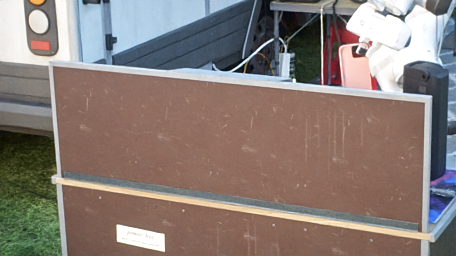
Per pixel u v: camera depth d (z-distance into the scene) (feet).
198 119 9.266
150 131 9.520
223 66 18.599
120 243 10.014
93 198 10.004
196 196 9.495
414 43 10.805
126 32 15.662
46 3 14.559
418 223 8.632
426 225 8.602
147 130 9.531
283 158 9.007
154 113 9.447
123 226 9.941
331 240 9.019
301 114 8.817
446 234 9.136
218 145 9.251
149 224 9.805
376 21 9.519
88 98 9.715
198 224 9.567
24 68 15.052
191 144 9.369
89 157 9.898
